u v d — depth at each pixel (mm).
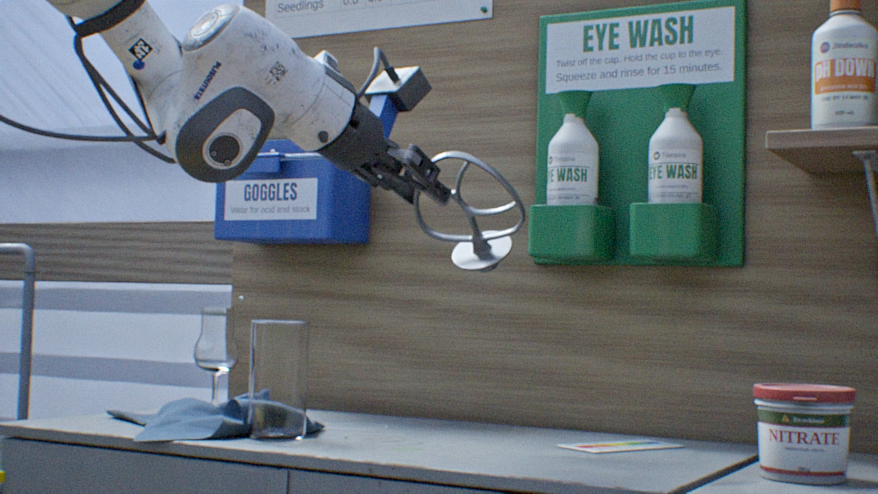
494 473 1173
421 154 1302
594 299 1625
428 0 1781
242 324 1909
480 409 1696
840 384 1464
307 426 1455
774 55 1530
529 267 1675
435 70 1770
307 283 1854
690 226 1460
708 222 1486
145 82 1269
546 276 1661
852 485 1159
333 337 1824
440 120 1760
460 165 1738
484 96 1727
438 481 1200
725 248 1531
